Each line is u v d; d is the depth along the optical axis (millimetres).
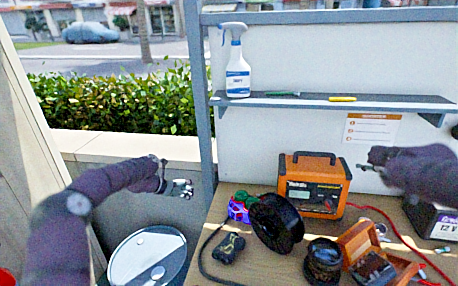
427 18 722
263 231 830
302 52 846
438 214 794
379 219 944
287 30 821
